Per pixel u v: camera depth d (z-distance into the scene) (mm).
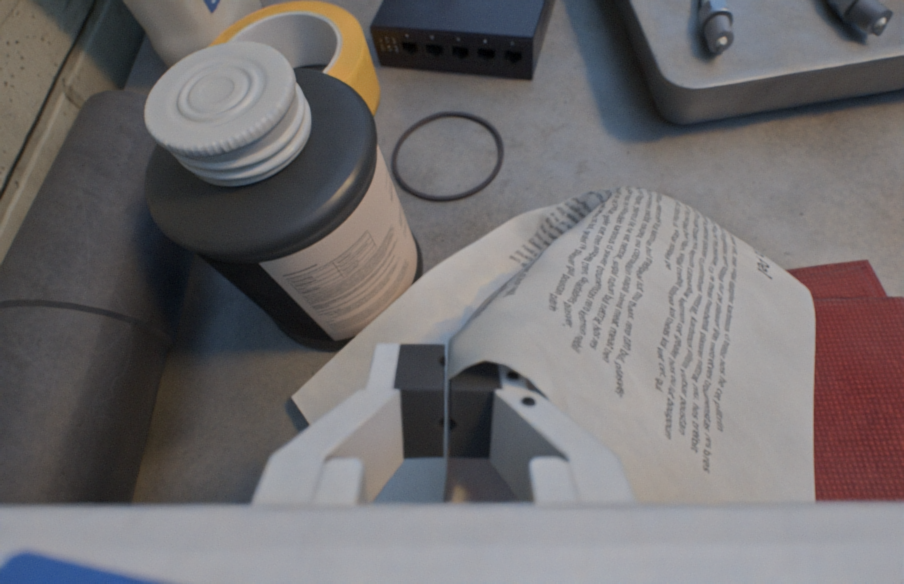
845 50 292
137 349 202
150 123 151
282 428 233
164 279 218
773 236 248
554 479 67
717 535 52
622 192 197
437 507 55
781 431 140
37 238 195
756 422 137
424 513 54
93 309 190
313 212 161
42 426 169
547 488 66
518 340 97
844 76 256
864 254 238
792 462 135
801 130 275
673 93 260
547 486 66
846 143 267
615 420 100
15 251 195
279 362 249
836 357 211
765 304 172
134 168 221
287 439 231
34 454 165
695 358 139
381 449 85
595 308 130
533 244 254
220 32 321
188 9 302
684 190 266
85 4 345
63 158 218
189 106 153
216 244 160
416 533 51
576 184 276
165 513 53
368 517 53
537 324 109
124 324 198
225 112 149
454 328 223
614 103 300
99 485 178
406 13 314
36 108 302
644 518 54
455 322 224
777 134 275
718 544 51
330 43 323
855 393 204
